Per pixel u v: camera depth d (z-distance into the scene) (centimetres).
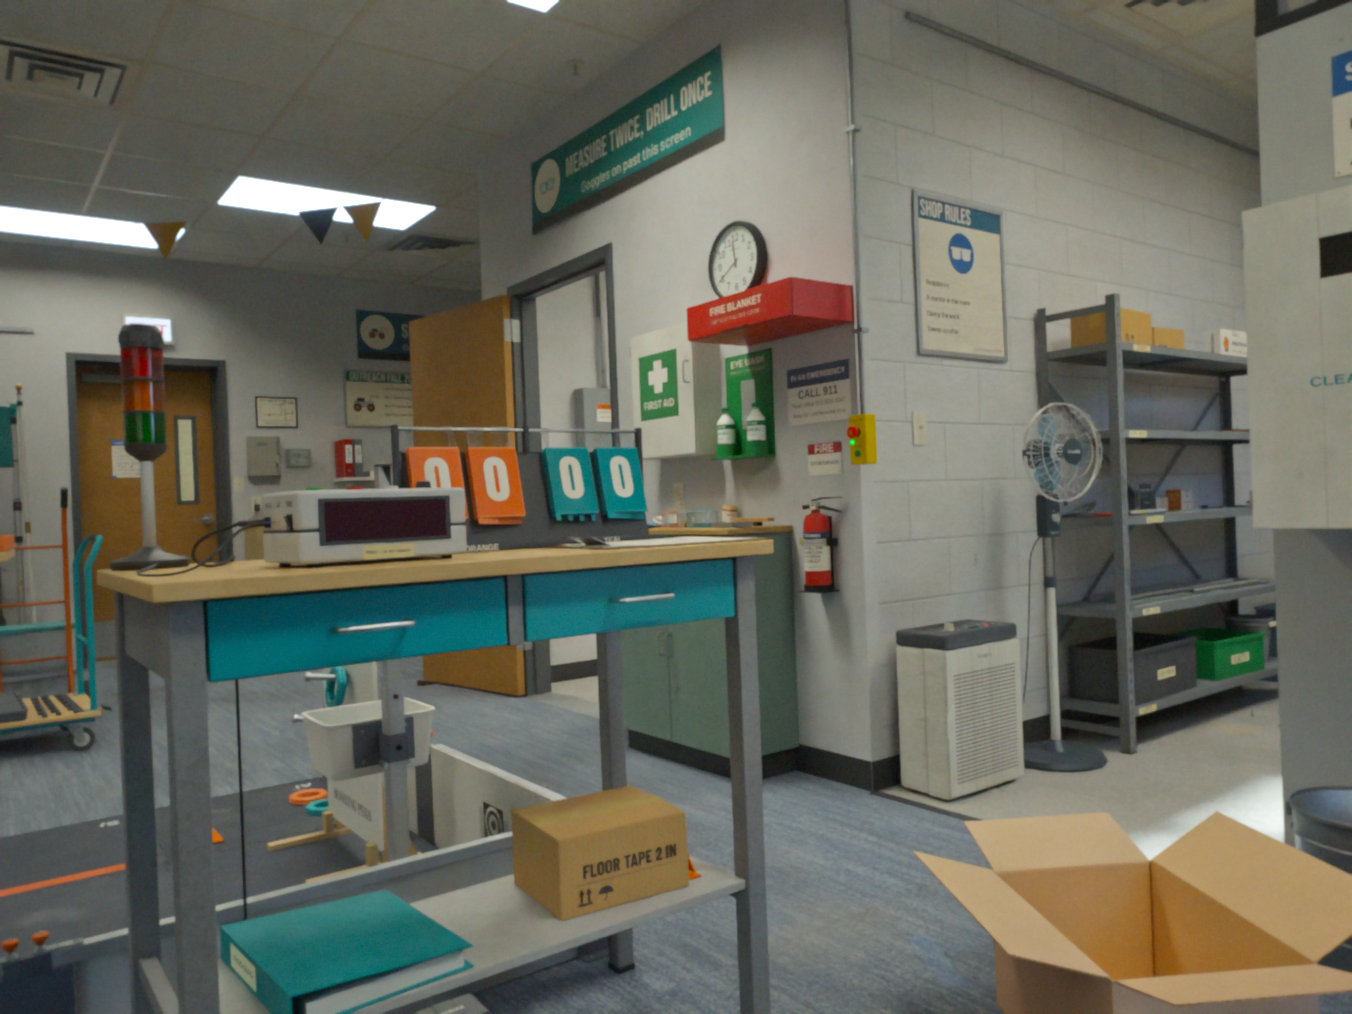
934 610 344.2
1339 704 213.9
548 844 158.8
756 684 171.1
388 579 129.7
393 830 215.7
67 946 157.0
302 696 539.9
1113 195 418.3
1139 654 365.0
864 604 324.0
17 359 660.9
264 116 471.5
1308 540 217.6
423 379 561.8
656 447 391.9
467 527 172.2
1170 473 442.4
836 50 325.4
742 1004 171.9
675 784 341.6
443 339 546.7
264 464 746.1
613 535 187.4
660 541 172.7
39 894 258.9
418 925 148.3
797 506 347.9
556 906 157.0
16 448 638.3
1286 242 197.6
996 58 371.2
